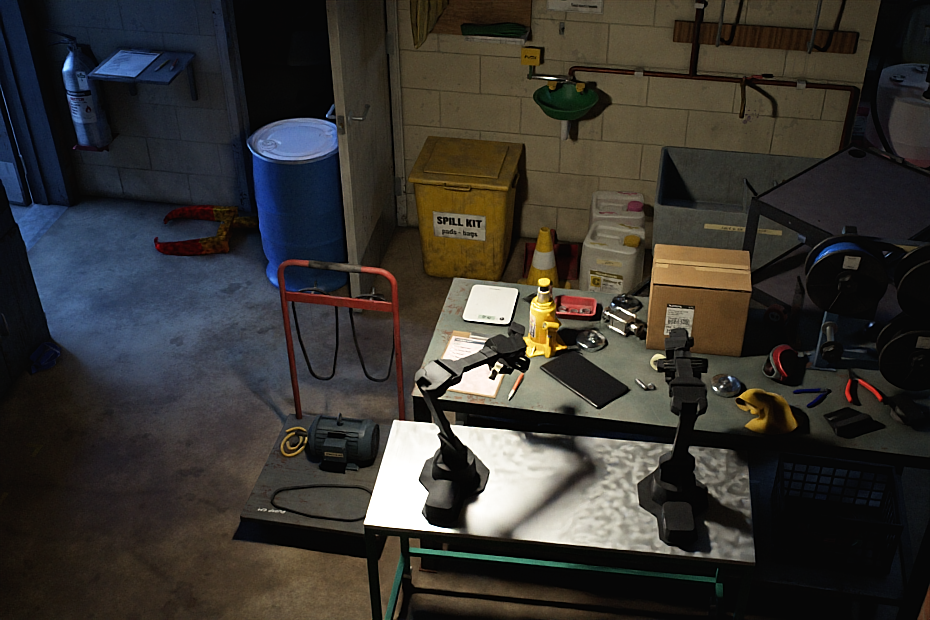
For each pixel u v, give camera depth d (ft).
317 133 17.947
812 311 14.530
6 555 14.255
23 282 16.877
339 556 14.203
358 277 17.805
